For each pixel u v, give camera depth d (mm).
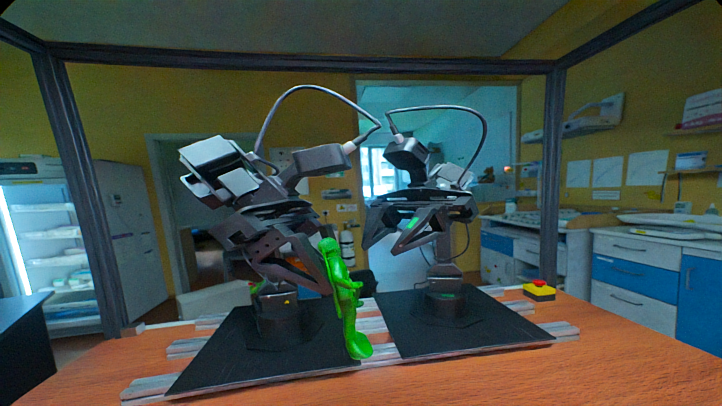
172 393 515
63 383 620
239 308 870
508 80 2818
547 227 964
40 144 2338
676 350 638
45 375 1435
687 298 1276
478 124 3738
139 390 536
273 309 696
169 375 572
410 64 816
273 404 518
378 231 358
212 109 2475
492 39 2457
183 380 547
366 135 251
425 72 843
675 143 1712
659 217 1631
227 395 548
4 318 1194
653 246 1374
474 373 575
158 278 2488
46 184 1819
